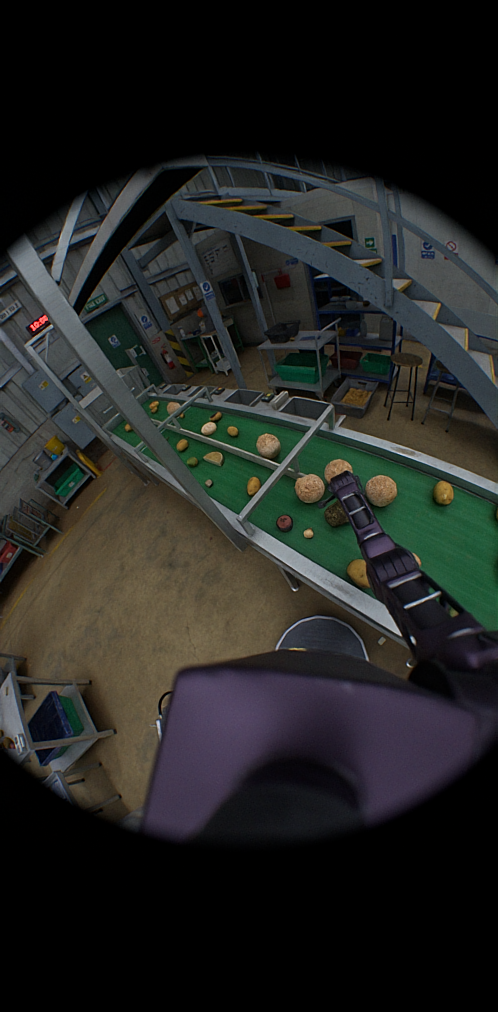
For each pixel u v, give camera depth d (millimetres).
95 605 1922
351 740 67
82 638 1741
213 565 1792
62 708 1024
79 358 294
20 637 1982
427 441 1769
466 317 1193
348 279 1116
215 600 1615
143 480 2682
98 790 834
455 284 1743
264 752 74
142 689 1341
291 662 126
